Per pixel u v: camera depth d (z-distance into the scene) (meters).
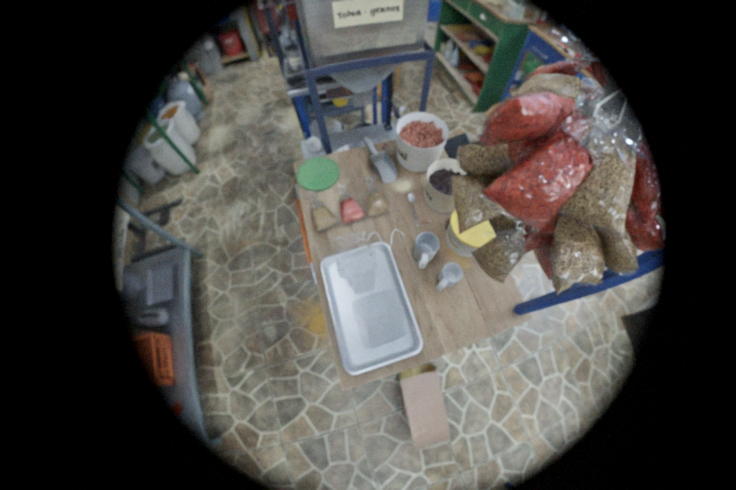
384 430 1.239
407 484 1.118
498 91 2.128
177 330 1.255
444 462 1.170
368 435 1.226
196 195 1.843
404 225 0.808
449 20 2.311
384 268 0.743
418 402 1.183
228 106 2.310
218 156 2.018
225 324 1.445
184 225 1.727
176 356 1.195
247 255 1.642
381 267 0.744
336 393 1.313
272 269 1.606
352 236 0.787
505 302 0.709
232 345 1.395
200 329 1.422
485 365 1.390
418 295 0.712
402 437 1.225
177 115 1.782
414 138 0.847
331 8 0.557
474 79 2.319
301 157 2.016
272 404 1.271
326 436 1.216
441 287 0.669
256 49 2.621
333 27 0.604
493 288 0.726
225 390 1.284
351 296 0.705
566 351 1.419
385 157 0.910
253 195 1.849
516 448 1.191
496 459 1.169
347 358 0.629
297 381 1.331
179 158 1.782
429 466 1.161
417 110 2.297
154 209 1.748
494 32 1.666
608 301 1.555
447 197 0.745
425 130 0.870
